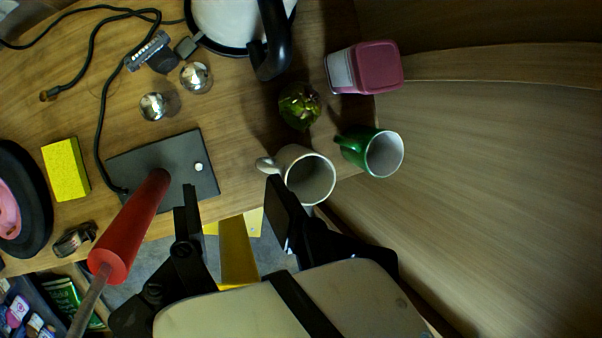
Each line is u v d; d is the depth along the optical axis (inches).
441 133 16.05
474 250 15.20
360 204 33.23
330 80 17.41
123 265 6.47
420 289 23.52
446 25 12.37
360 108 18.97
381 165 17.90
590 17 4.49
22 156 11.09
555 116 7.87
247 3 8.50
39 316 25.23
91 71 12.64
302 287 3.58
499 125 11.31
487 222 13.65
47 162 11.76
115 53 12.95
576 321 6.66
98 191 14.46
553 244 8.87
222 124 16.29
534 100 8.78
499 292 13.04
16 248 11.10
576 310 6.85
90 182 14.14
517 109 9.90
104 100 13.21
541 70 6.96
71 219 14.04
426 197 19.59
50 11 11.48
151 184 12.17
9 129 10.83
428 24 13.65
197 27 13.32
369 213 31.29
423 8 13.43
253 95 16.46
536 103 8.72
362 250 5.21
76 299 39.13
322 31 16.75
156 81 14.31
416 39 15.20
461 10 10.91
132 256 7.25
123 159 14.27
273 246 59.69
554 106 7.79
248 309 3.11
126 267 6.55
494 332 13.45
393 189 24.35
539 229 9.77
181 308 2.93
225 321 2.88
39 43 10.53
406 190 22.20
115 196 14.95
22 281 23.93
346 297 3.48
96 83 12.96
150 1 12.82
